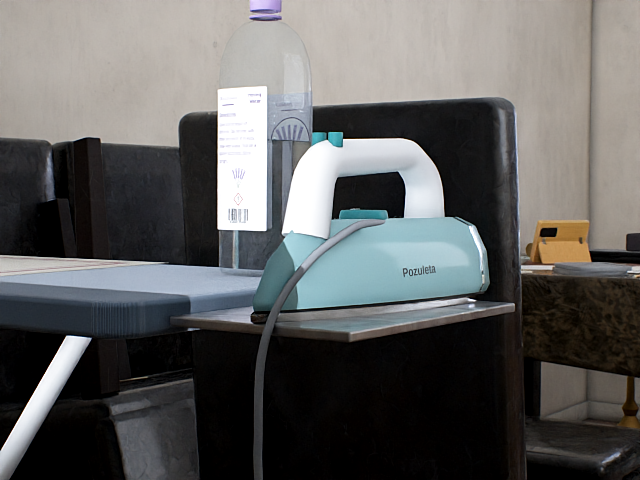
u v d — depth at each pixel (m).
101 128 2.605
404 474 1.304
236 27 2.988
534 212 4.525
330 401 1.355
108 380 1.684
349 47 3.423
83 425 1.675
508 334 1.228
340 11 3.379
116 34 2.635
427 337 1.265
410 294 0.966
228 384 1.447
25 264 1.318
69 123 2.526
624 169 4.895
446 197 1.230
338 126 1.303
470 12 4.043
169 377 2.028
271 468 1.421
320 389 1.361
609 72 4.920
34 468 1.743
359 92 3.474
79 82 2.546
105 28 2.607
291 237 0.900
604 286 3.120
